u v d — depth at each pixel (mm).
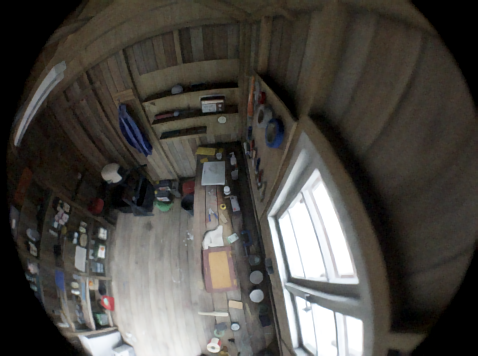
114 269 1425
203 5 540
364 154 222
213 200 1390
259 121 625
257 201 1149
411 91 83
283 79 515
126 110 1107
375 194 198
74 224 1101
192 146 1918
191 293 1475
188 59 979
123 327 819
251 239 1171
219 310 801
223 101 1267
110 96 970
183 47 866
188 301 1398
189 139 1804
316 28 221
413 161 112
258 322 758
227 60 1023
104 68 684
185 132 1515
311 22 224
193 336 1065
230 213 1321
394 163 151
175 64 983
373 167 199
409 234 112
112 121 1228
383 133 164
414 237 101
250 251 1124
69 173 1125
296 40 330
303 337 414
